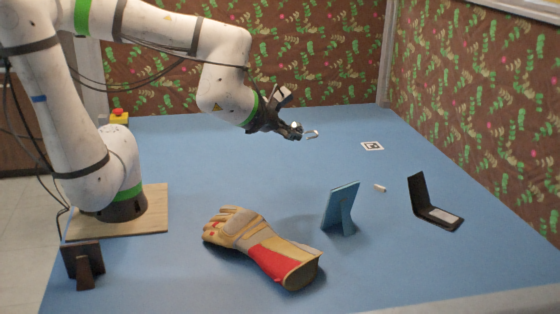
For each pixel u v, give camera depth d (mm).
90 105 3659
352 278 1155
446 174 1650
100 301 1069
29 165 3224
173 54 1055
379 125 2041
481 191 1548
